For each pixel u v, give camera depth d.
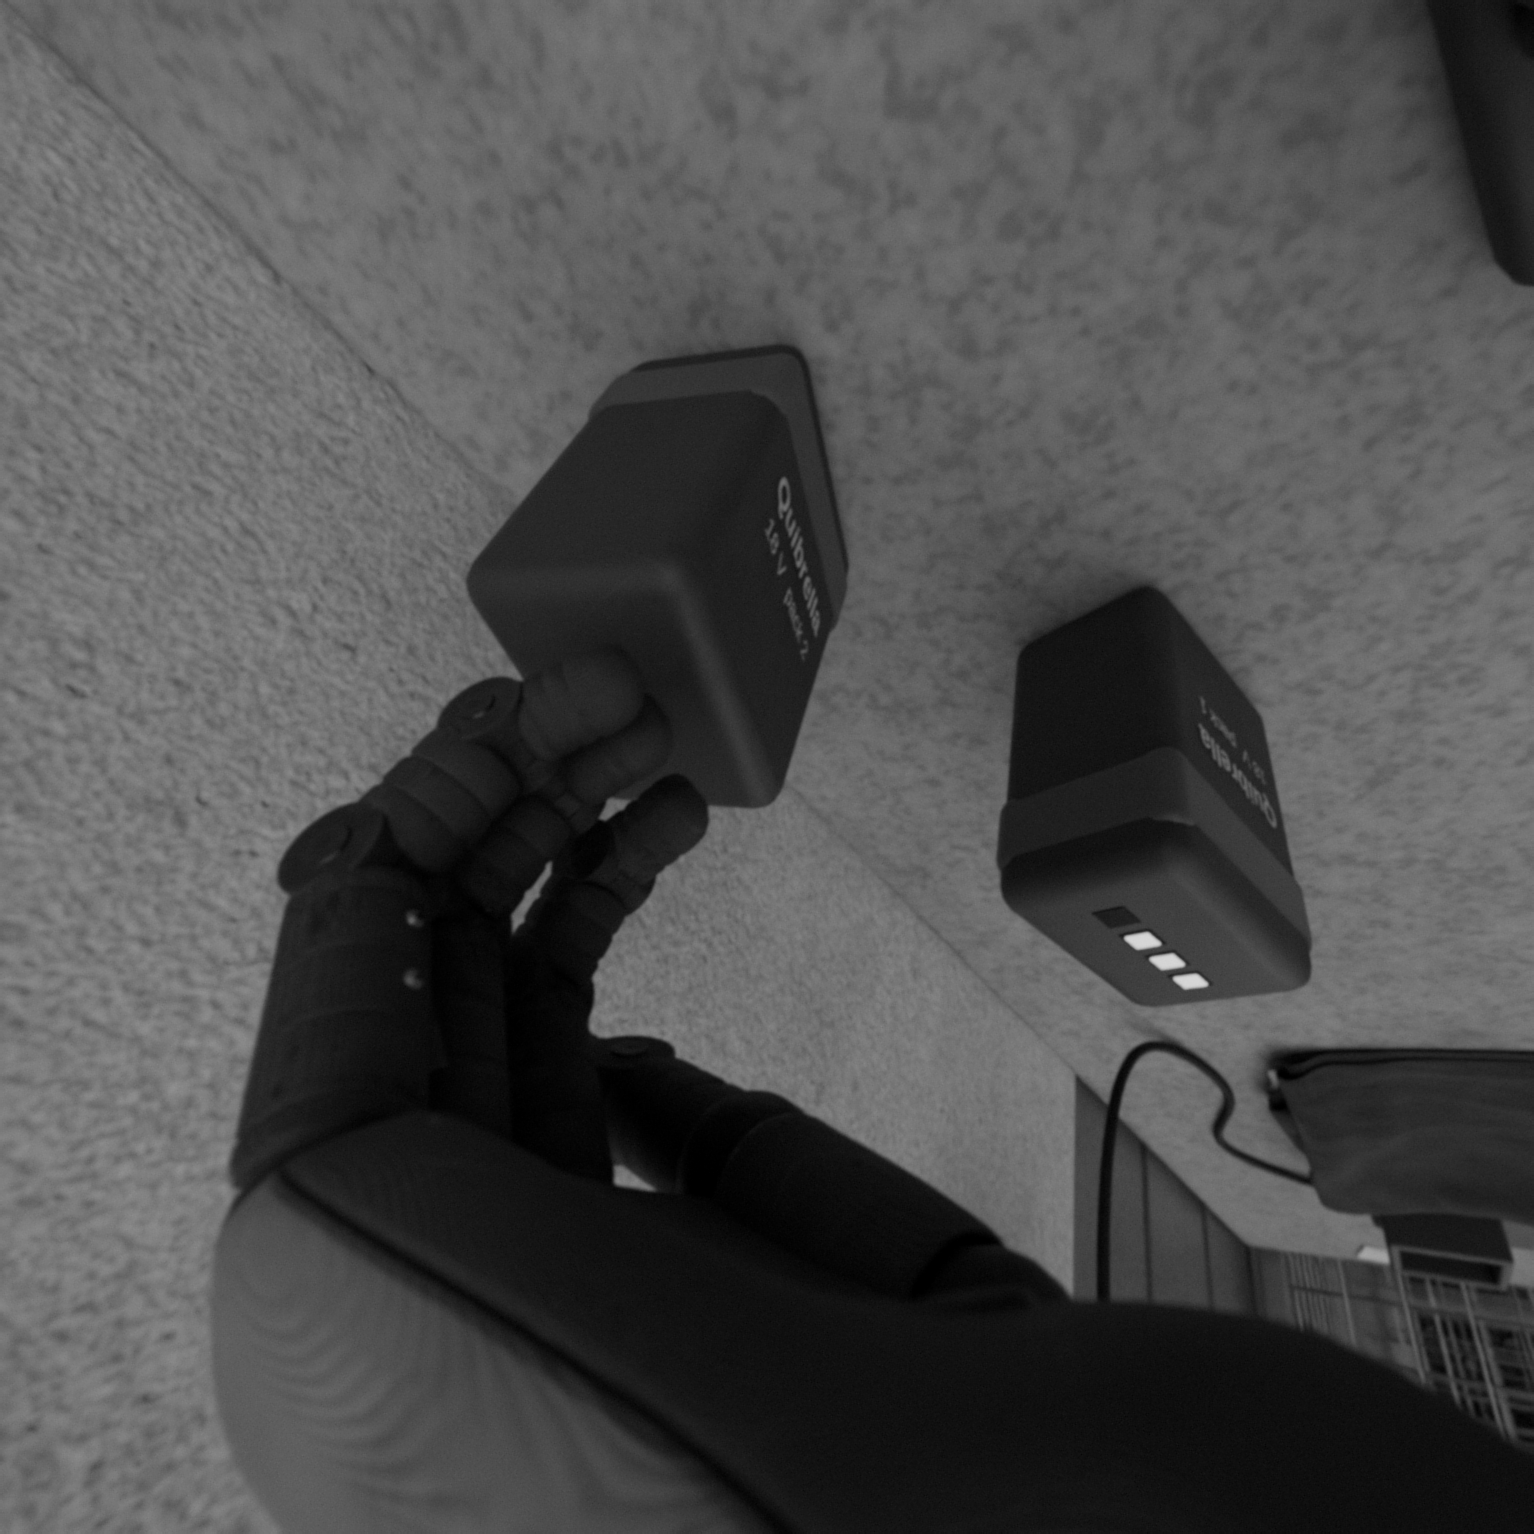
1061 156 0.146
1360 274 0.149
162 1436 0.139
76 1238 0.136
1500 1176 0.451
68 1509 0.128
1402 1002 0.360
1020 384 0.181
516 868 0.124
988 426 0.191
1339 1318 1.094
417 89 0.161
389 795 0.103
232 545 0.181
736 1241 0.084
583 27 0.147
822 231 0.165
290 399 0.200
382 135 0.170
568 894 0.135
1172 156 0.142
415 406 0.225
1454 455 0.171
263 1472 0.052
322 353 0.210
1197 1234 0.735
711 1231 0.085
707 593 0.134
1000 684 0.259
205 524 0.178
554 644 0.145
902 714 0.282
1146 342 0.168
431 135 0.167
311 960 0.085
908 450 0.201
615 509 0.141
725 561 0.140
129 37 0.166
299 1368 0.050
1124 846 0.166
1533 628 0.199
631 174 0.165
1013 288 0.165
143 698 0.161
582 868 0.137
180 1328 0.144
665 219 0.170
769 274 0.174
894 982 0.375
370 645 0.203
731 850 0.301
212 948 0.161
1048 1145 0.478
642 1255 0.055
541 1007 0.123
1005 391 0.183
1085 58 0.134
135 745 0.158
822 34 0.140
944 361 0.181
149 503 0.170
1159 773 0.169
